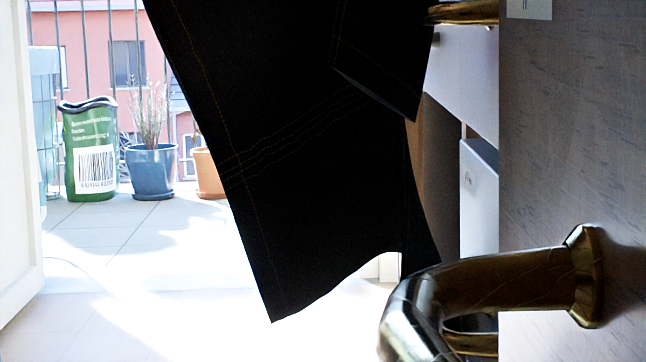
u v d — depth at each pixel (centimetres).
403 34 63.6
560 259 21.7
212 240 349.7
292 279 71.9
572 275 21.5
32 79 422.3
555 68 25.1
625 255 19.6
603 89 20.9
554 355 26.1
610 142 20.4
